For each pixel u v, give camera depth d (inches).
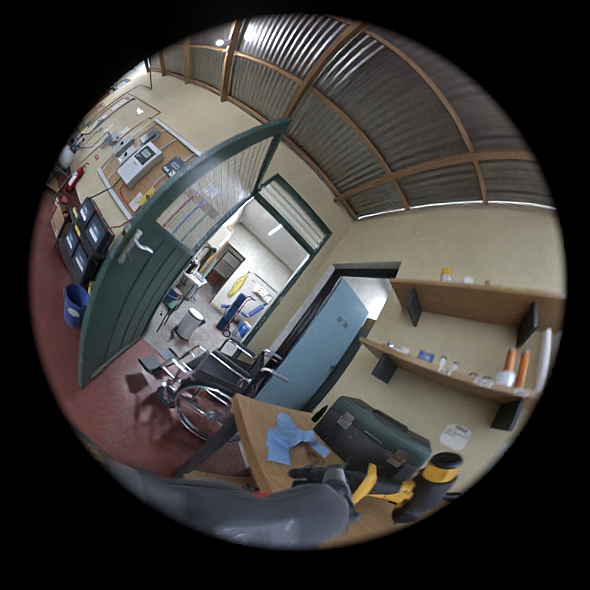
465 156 13.95
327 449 11.24
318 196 74.17
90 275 20.51
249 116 50.60
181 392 25.88
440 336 19.94
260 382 57.53
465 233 24.57
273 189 99.73
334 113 34.50
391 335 29.03
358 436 11.15
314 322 65.89
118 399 11.62
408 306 22.44
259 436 9.55
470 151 11.98
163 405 24.00
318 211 74.66
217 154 17.73
